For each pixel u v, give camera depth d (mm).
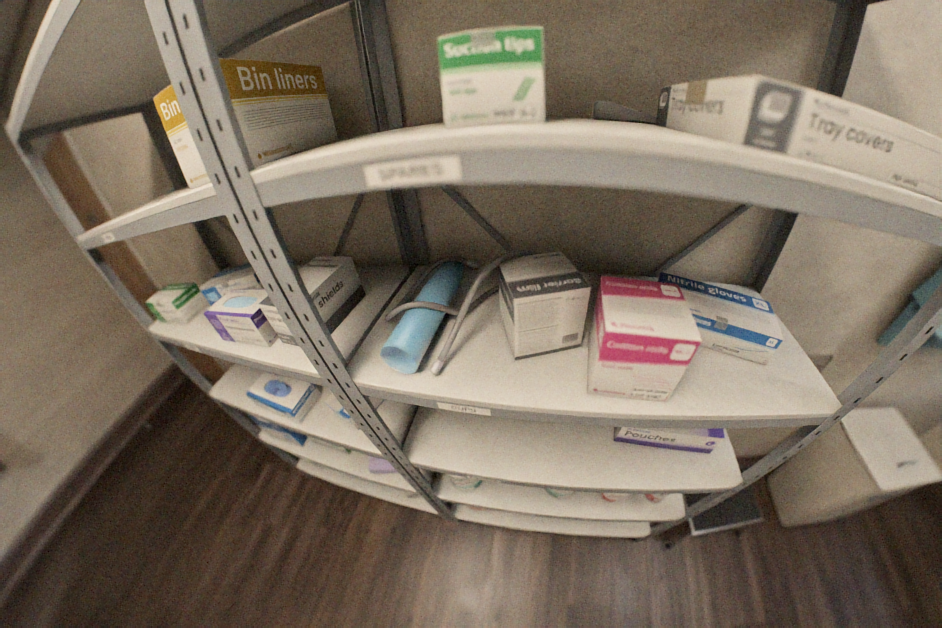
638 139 167
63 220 340
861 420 704
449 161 201
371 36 392
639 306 349
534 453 661
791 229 450
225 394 810
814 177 145
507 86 223
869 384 252
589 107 452
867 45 229
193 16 125
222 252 835
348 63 445
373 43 403
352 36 410
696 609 757
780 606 665
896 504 767
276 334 528
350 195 648
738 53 325
